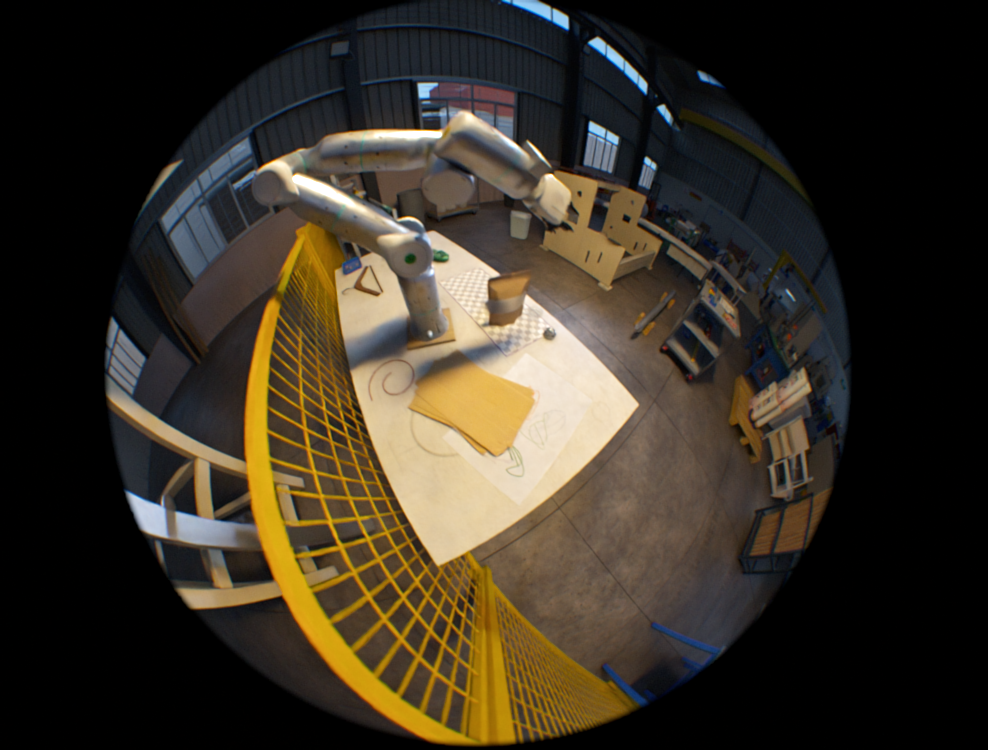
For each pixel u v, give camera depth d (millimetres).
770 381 1358
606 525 971
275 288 385
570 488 1143
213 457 407
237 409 1394
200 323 1779
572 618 607
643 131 3114
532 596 756
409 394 673
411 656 424
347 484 1151
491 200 4570
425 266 477
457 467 548
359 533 827
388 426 613
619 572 753
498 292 686
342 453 1270
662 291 2392
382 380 704
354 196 303
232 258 1799
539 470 536
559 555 904
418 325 731
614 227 2932
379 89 1122
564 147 3718
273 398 1497
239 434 1237
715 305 984
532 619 647
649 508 973
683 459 1118
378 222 358
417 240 414
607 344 1773
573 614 626
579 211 1943
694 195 4844
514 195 316
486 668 131
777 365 841
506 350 762
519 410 614
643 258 2323
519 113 2524
